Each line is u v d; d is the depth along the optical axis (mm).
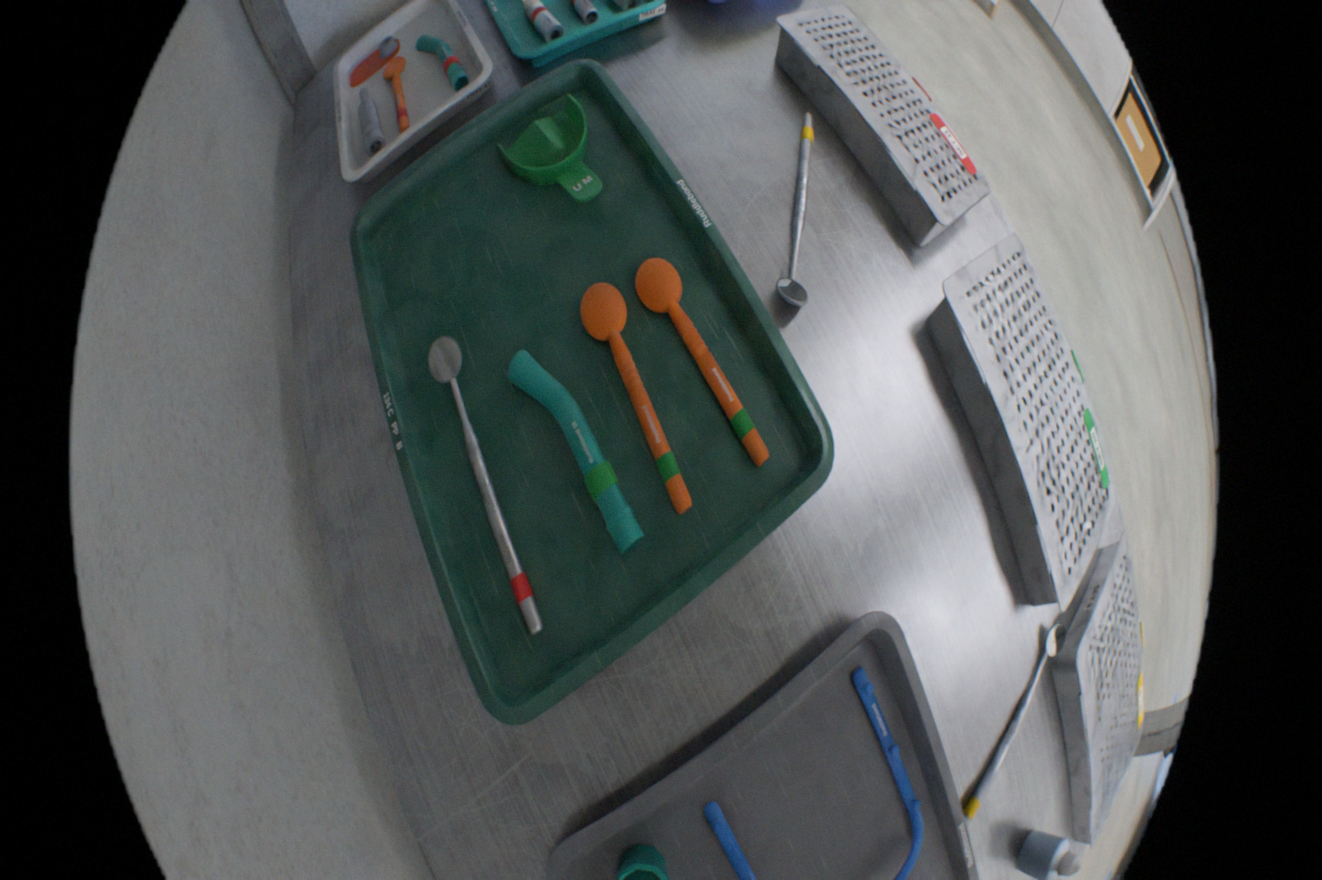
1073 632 236
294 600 267
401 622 262
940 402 288
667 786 222
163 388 160
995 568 262
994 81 760
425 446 282
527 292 303
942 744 220
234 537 216
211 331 231
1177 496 511
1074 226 664
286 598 258
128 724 58
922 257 314
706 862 228
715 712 251
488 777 242
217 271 247
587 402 286
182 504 165
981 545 266
